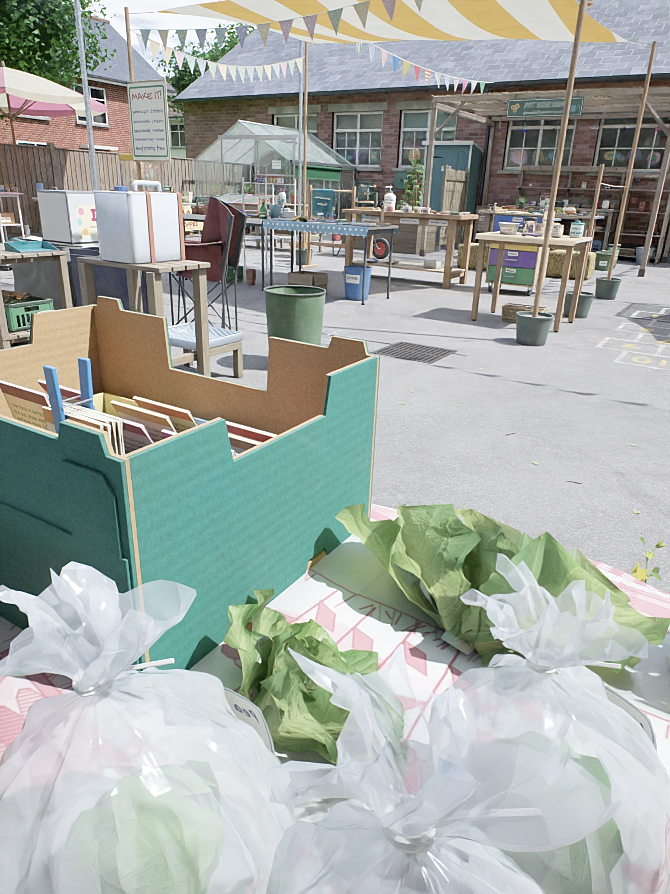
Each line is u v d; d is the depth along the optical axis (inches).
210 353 129.71
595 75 423.32
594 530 81.07
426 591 20.79
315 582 21.04
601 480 95.60
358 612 19.63
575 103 346.83
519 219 261.29
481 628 17.64
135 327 28.74
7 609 18.24
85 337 29.87
